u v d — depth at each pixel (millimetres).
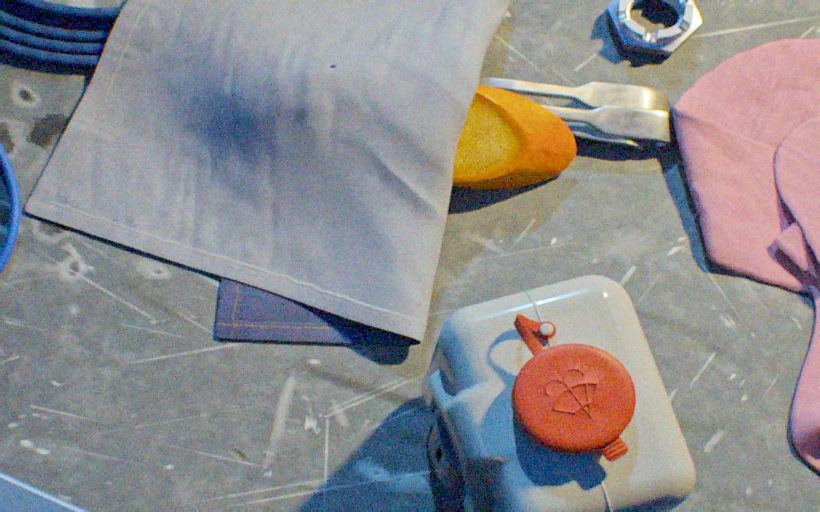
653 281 1234
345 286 1219
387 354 1217
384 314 1209
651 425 1026
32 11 1283
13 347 1216
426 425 1202
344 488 1189
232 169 1240
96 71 1270
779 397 1210
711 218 1234
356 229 1221
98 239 1240
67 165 1253
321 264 1225
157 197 1247
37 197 1246
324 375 1211
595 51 1286
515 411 1012
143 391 1208
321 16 1265
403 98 1213
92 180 1251
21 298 1227
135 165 1254
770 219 1244
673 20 1294
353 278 1219
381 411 1205
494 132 1229
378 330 1219
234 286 1228
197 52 1257
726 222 1235
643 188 1254
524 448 1020
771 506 1187
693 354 1218
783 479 1193
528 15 1294
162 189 1249
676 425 1036
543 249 1240
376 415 1204
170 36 1265
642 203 1251
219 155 1243
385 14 1269
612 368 1018
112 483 1188
